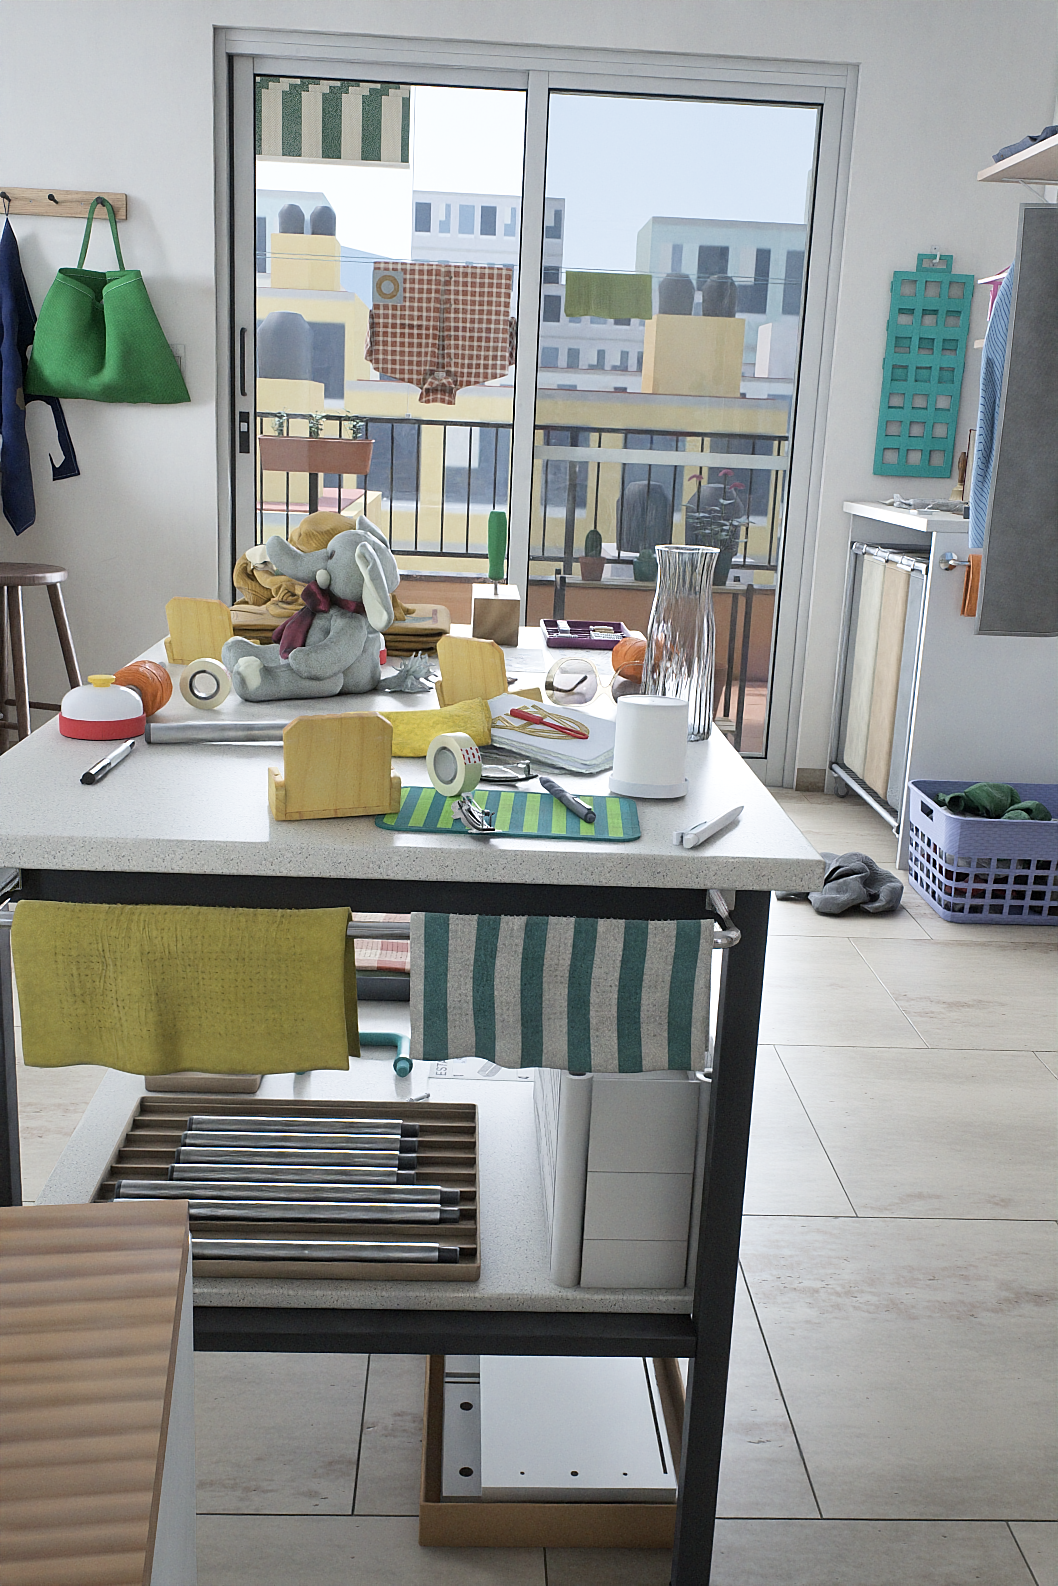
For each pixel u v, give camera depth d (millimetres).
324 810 1212
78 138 4049
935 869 3471
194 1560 626
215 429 4260
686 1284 1351
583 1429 1552
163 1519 460
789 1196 2154
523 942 1097
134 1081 1711
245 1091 1691
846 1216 2107
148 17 3981
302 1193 1445
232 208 4180
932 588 3630
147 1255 539
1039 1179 2238
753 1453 1609
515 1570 1430
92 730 1455
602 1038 1116
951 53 4085
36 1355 480
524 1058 1116
